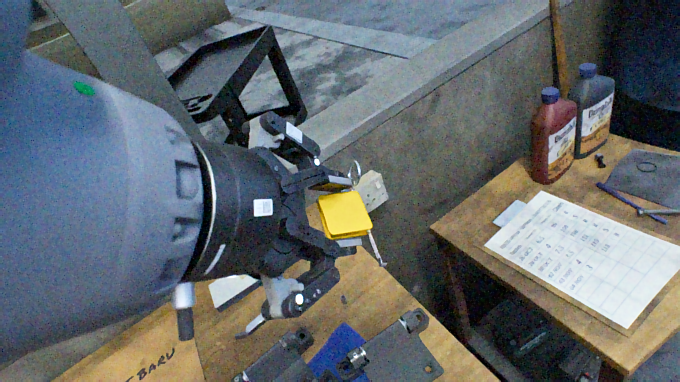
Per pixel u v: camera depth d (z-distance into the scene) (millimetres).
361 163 930
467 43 1007
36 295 103
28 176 95
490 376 482
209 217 166
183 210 141
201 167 173
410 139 983
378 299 620
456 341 530
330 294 658
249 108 3520
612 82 823
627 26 1065
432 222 1177
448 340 535
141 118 138
